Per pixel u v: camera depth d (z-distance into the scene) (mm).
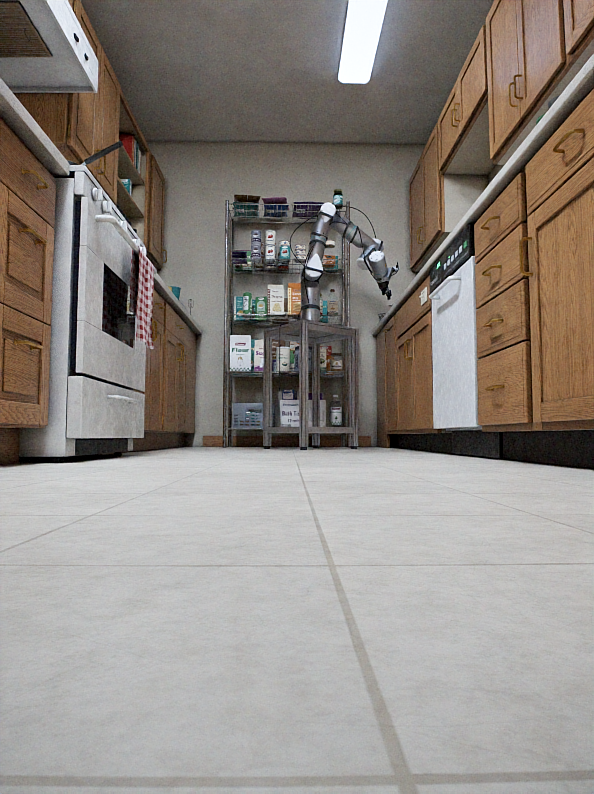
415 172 4364
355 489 888
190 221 4576
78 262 1754
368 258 3708
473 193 3699
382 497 772
